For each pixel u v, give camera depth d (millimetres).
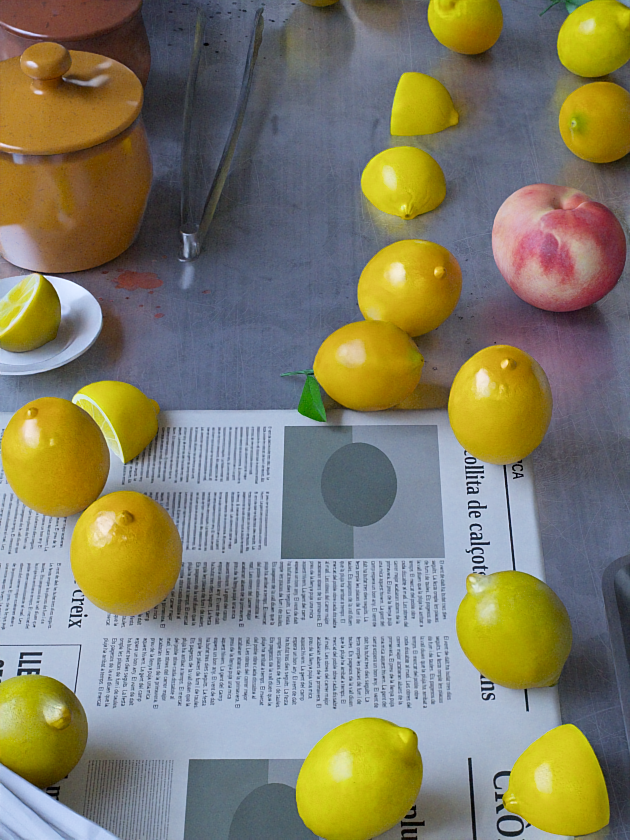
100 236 1426
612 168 1543
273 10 1735
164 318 1410
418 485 1275
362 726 1039
